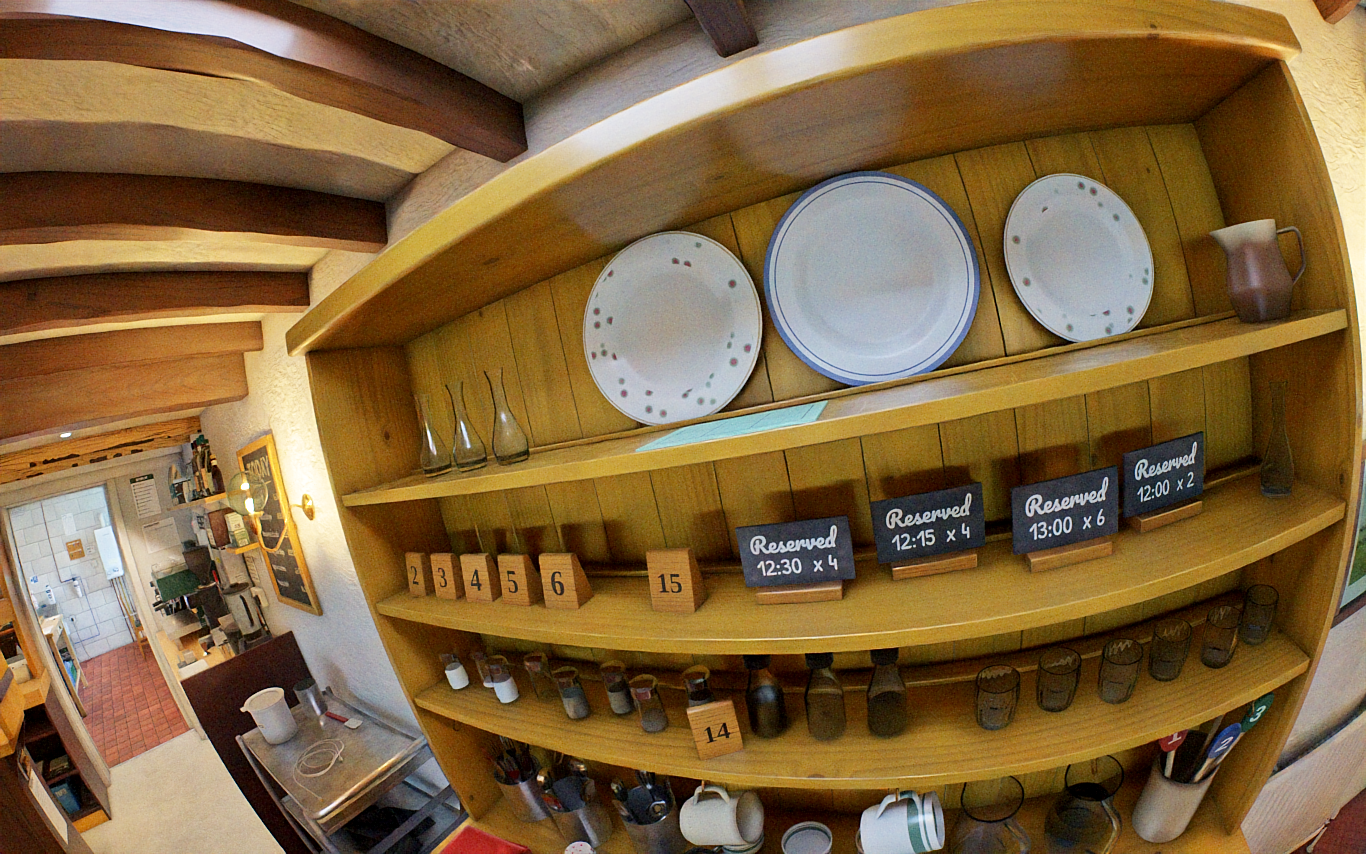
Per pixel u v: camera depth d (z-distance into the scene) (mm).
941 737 439
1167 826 260
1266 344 202
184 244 683
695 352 652
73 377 766
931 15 269
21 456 846
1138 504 369
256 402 1412
